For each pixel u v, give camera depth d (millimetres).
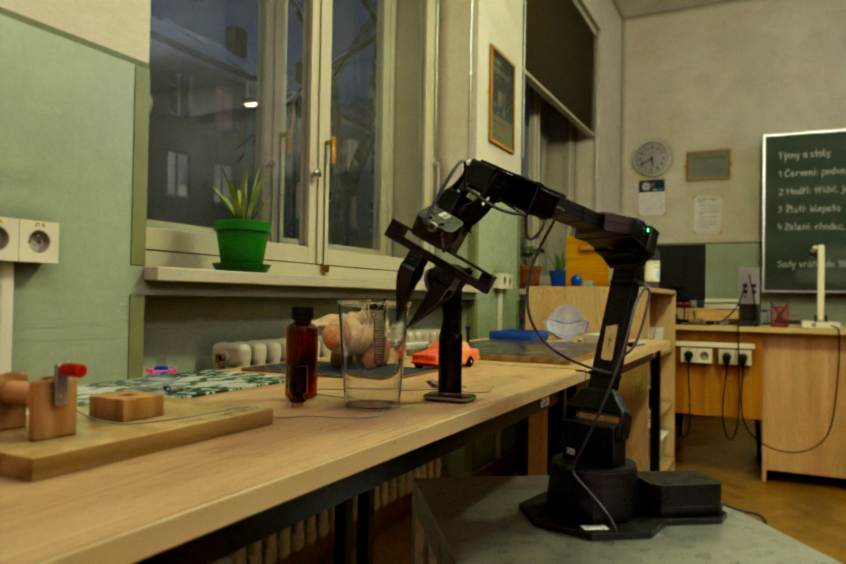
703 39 5672
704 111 5655
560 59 4472
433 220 780
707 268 5614
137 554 423
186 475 546
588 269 3331
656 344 2320
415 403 938
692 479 1047
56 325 1281
